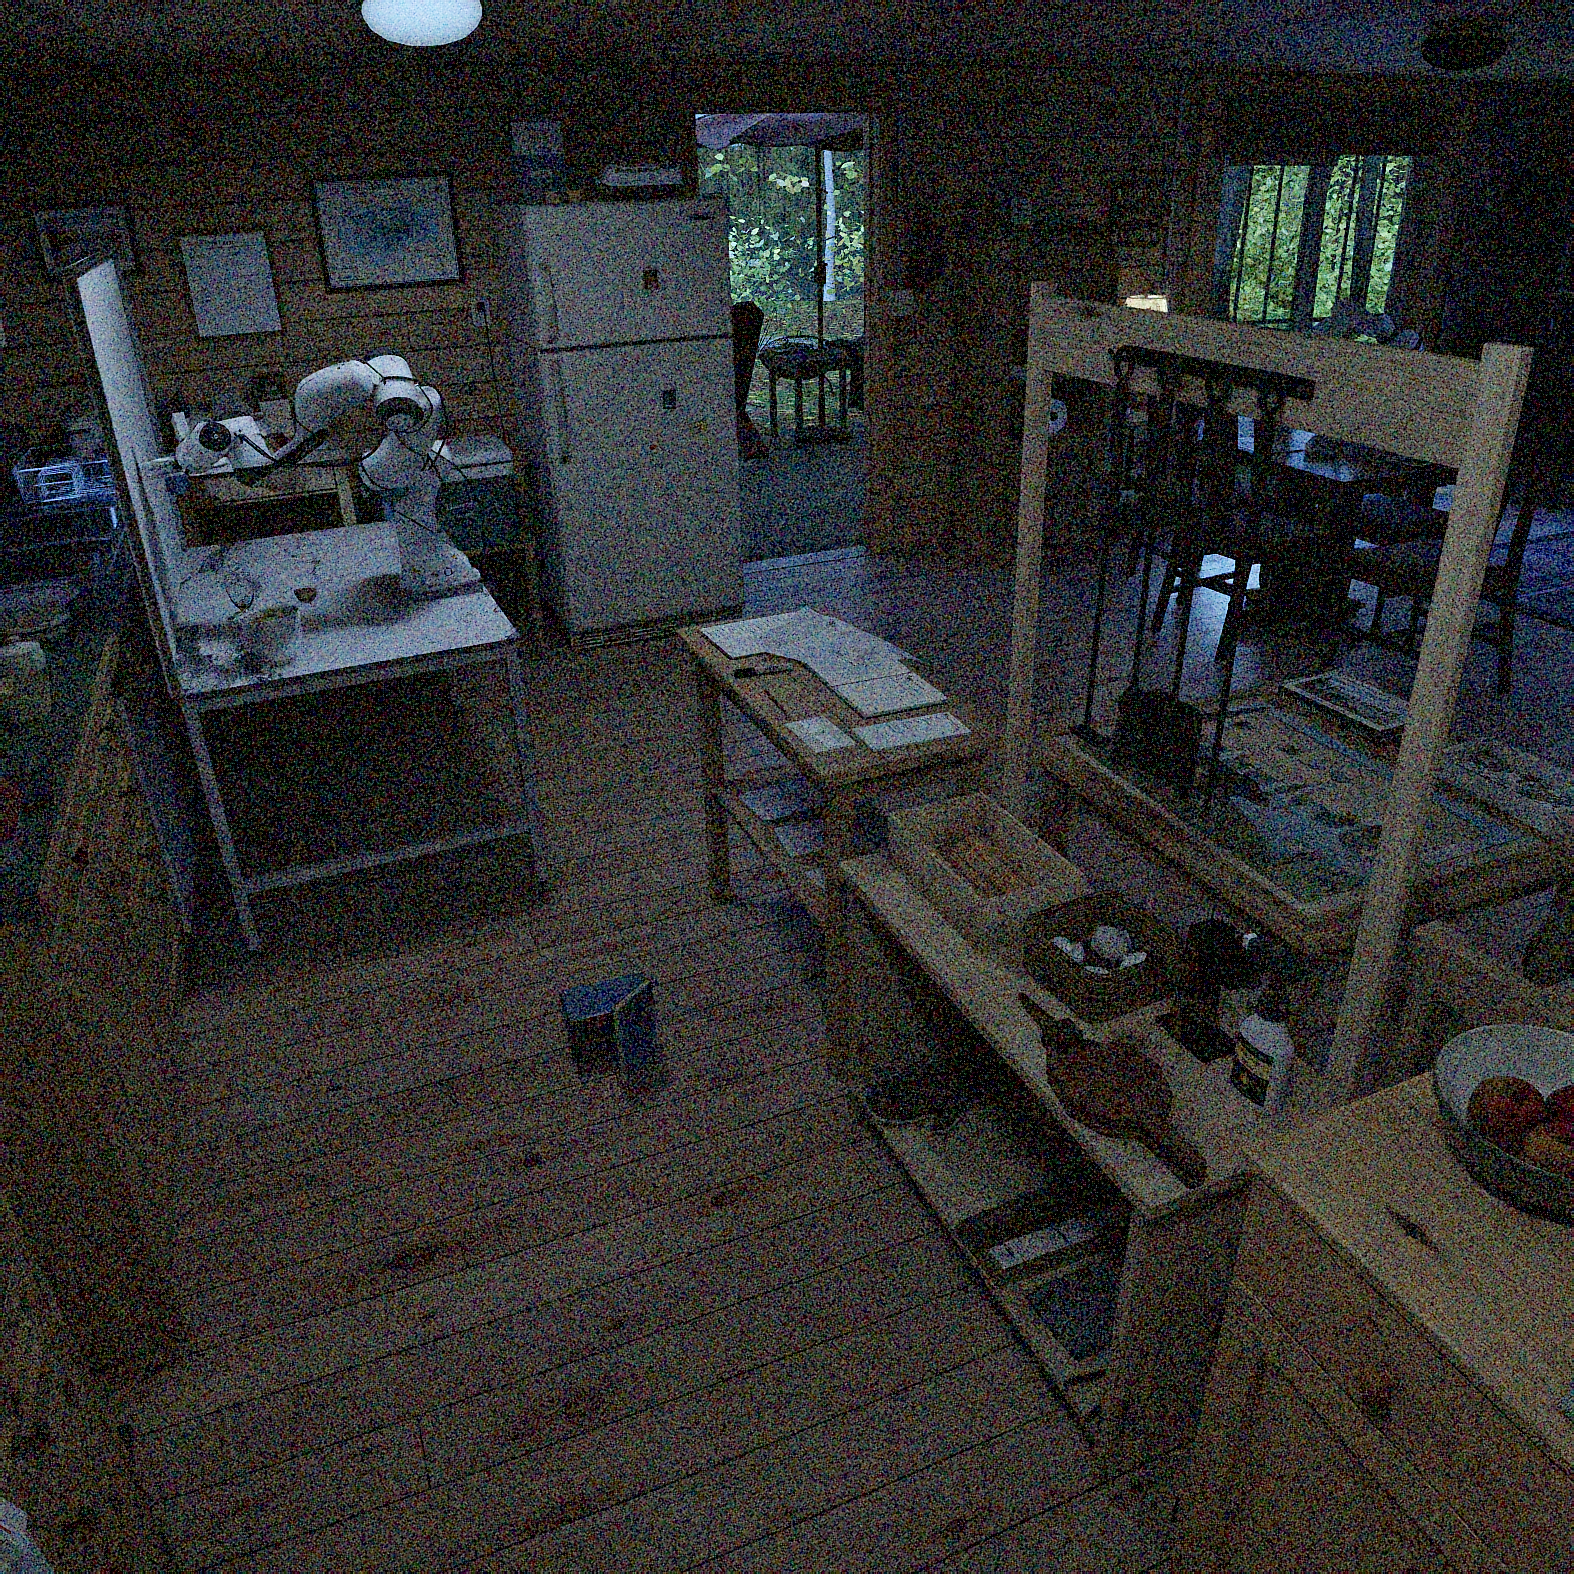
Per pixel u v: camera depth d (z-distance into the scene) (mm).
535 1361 1986
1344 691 2505
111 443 2455
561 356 4389
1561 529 6253
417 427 3023
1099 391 5685
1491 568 4209
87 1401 1428
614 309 4393
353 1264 2173
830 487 7341
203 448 2793
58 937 1789
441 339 4864
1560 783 2156
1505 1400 997
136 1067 2113
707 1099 2551
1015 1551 1682
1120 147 5678
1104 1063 1659
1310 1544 1294
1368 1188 1214
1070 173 5634
